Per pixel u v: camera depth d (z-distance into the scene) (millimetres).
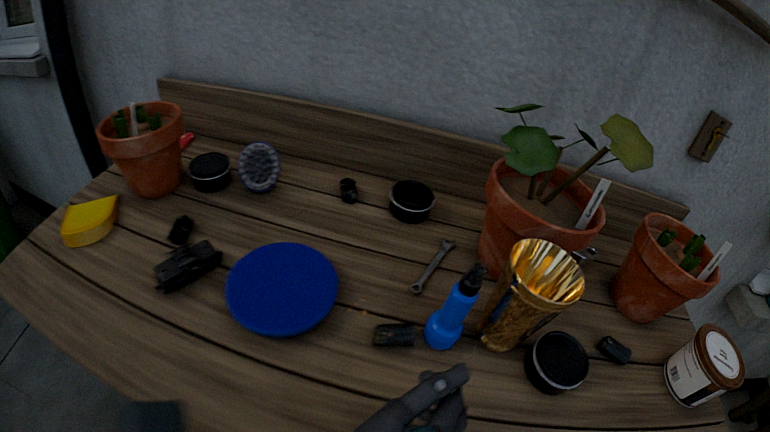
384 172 647
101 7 536
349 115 584
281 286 391
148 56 605
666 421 308
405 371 355
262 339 356
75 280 343
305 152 656
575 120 522
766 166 440
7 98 807
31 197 1257
